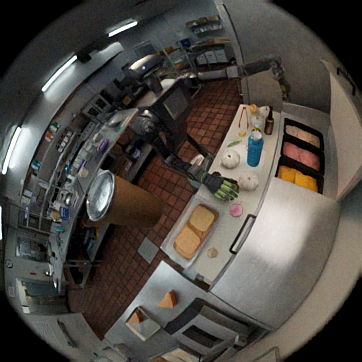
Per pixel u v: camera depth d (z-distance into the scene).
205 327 0.306
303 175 0.452
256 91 0.647
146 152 2.067
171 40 2.801
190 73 0.607
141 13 0.988
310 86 0.286
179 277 0.579
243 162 0.636
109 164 2.521
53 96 1.585
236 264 0.407
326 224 0.228
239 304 0.307
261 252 0.371
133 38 2.716
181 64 1.737
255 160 0.537
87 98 3.121
